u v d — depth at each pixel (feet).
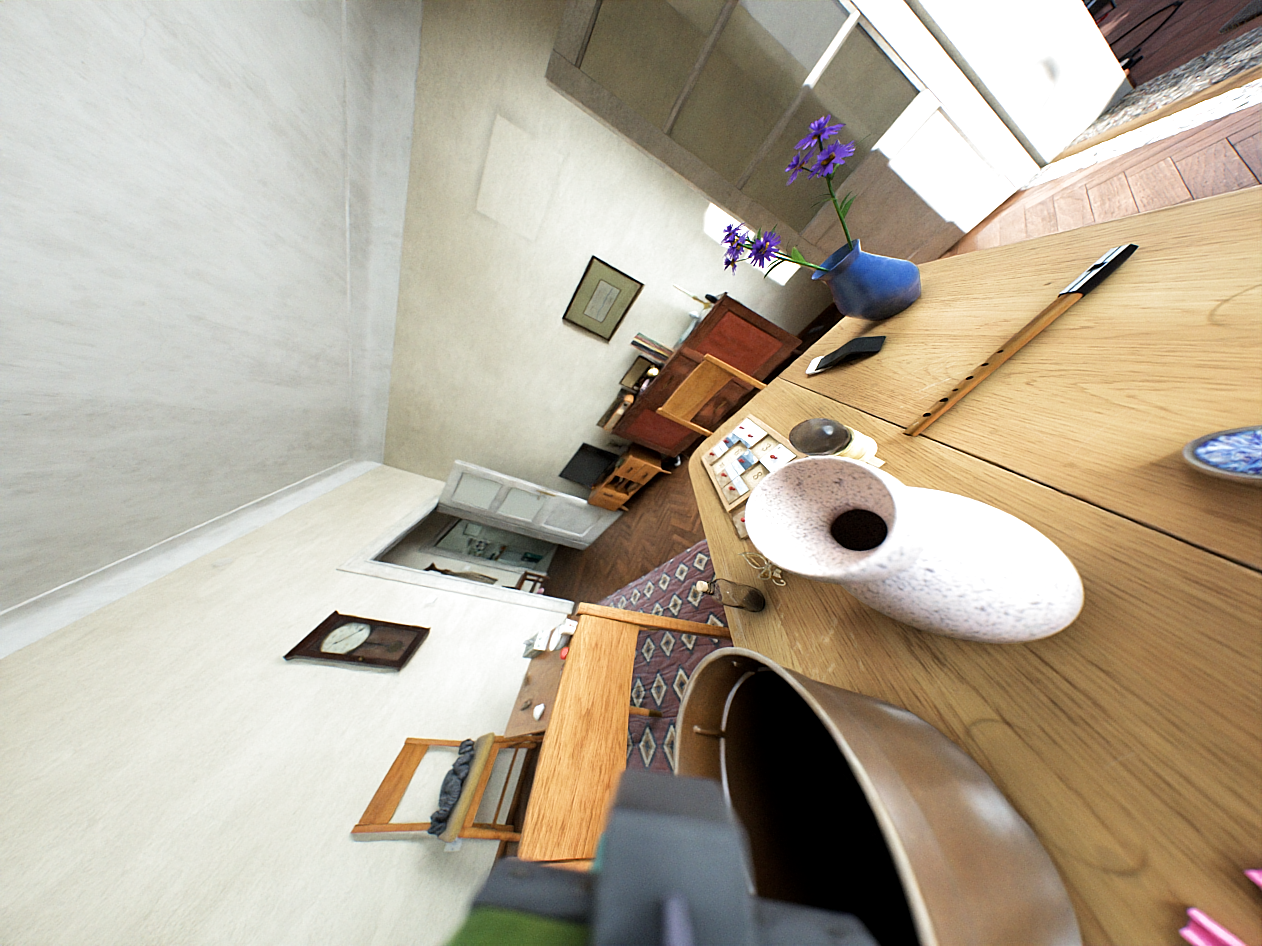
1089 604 0.573
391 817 4.794
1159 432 0.623
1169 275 0.753
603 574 8.737
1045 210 3.520
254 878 3.954
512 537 18.505
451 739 5.808
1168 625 0.499
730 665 0.717
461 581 8.424
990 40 3.301
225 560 6.548
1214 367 0.613
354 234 5.579
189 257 3.978
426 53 4.371
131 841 3.813
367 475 10.063
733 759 0.663
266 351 5.524
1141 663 0.500
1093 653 0.541
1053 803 0.493
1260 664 0.429
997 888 0.385
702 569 4.937
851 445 1.034
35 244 3.016
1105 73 3.427
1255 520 0.490
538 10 4.086
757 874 0.516
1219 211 0.746
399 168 5.227
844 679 0.825
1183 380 0.637
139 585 5.673
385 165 5.167
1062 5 3.137
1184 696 0.458
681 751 0.647
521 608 8.589
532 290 6.551
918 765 0.486
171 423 4.930
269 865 4.066
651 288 6.441
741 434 2.116
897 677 0.738
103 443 4.360
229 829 4.149
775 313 6.707
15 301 3.109
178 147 3.392
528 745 6.064
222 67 3.324
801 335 6.980
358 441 9.487
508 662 7.320
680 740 0.660
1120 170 3.060
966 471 0.871
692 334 5.816
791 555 0.648
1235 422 0.557
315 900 4.009
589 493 11.510
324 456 8.604
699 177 3.960
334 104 4.292
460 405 8.796
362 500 9.213
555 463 10.397
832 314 6.387
